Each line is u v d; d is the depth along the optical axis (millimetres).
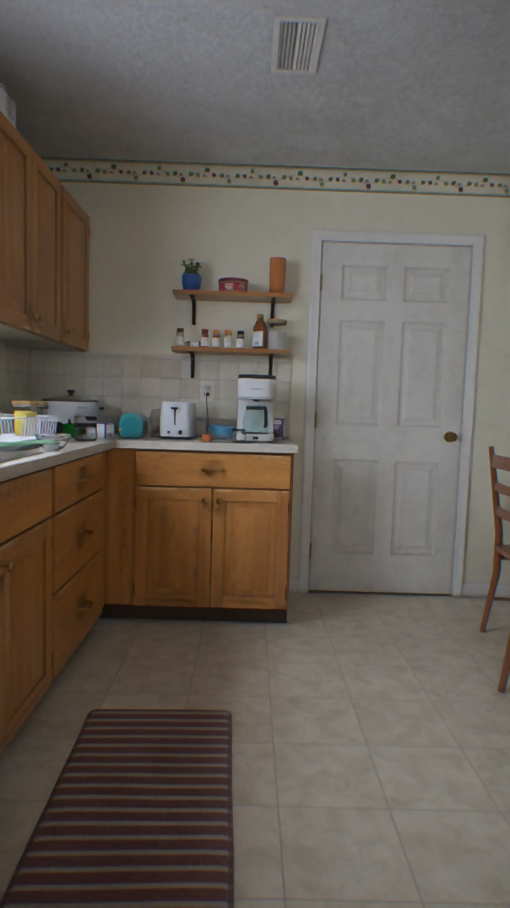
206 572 2862
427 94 2518
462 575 3481
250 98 2596
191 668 2433
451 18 2030
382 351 3382
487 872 1396
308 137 2950
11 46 2270
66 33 2179
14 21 2119
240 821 1542
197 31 2143
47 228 2623
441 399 3409
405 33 2118
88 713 2046
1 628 1603
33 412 2312
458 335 3374
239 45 2218
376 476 3444
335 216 3313
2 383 2990
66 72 2437
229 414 3395
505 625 3047
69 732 1933
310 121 2786
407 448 3428
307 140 2983
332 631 2889
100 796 1607
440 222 3320
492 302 3360
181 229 3312
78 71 2426
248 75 2417
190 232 3314
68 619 2219
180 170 3284
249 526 2845
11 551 1656
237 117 2769
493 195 3309
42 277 2580
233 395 3386
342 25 2085
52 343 2936
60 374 3368
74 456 2120
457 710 2156
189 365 3369
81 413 2998
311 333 3354
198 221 3309
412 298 3364
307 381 3376
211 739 1901
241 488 2849
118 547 2869
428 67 2321
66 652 2206
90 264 3325
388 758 1843
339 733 1977
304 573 3477
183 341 3225
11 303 2265
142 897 1282
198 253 3324
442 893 1331
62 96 2629
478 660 2601
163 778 1695
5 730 1652
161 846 1432
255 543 2853
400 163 3223
